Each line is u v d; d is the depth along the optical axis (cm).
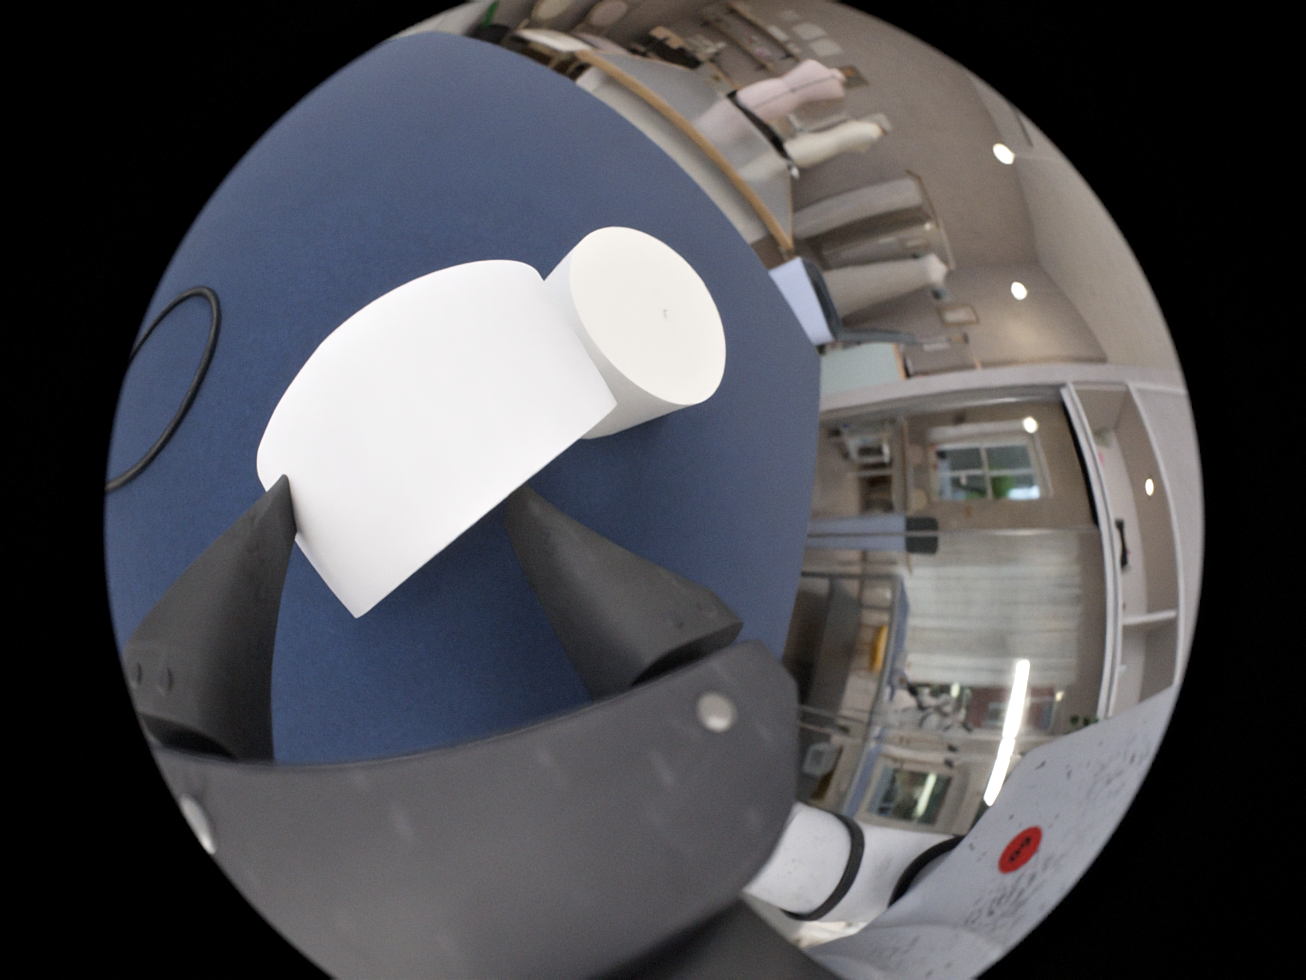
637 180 30.2
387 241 13.2
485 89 12.1
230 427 7.7
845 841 16.6
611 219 27.5
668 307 18.9
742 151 57.0
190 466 5.2
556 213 22.9
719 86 116.0
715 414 38.0
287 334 9.7
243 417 8.4
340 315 12.3
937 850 11.5
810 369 63.7
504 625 21.1
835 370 175.7
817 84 54.6
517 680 21.4
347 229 10.4
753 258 50.5
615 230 15.9
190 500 5.4
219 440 7.1
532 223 21.3
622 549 8.7
